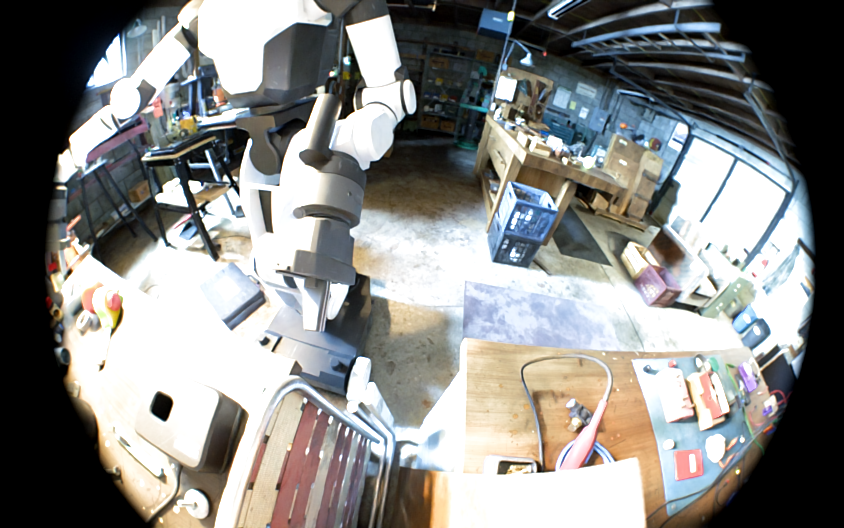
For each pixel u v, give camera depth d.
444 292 1.504
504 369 0.378
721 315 1.803
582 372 0.384
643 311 1.642
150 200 1.694
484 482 0.156
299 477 0.259
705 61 0.934
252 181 0.525
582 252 2.166
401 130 4.876
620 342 1.362
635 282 1.912
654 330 1.482
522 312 1.465
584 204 3.251
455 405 0.411
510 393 0.346
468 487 0.179
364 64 0.376
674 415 0.277
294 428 0.272
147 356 0.211
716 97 1.389
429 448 0.564
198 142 1.037
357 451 0.545
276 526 0.167
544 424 0.307
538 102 2.416
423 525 0.256
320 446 0.342
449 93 4.604
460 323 1.342
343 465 0.437
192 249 1.375
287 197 0.511
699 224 1.588
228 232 1.592
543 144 1.187
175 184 1.237
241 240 1.550
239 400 0.230
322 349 0.900
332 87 2.317
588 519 0.055
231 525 0.092
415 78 4.430
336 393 0.938
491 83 4.003
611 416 0.314
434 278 1.584
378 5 0.275
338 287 0.981
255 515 0.143
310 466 0.296
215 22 0.196
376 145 0.290
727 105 1.292
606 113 4.149
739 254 1.796
